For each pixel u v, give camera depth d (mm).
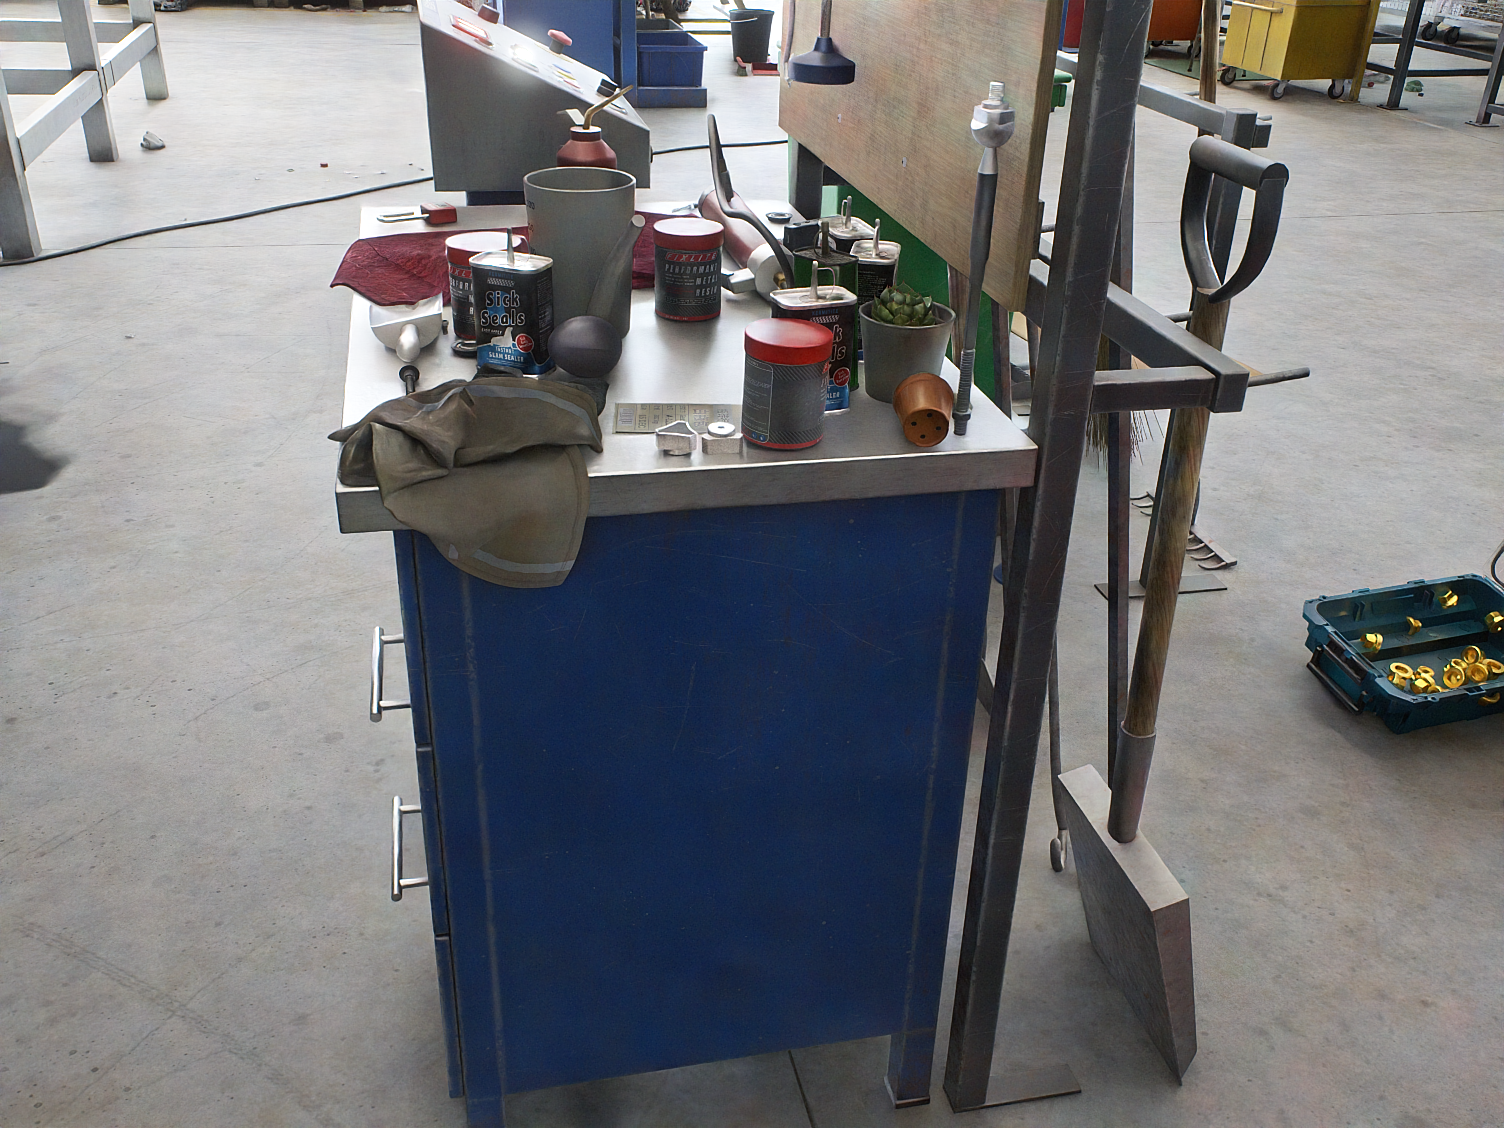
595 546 1198
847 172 1638
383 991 1764
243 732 2252
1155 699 1521
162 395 3541
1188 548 2937
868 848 1430
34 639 2485
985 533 1282
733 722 1318
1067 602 2724
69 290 4279
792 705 1324
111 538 2838
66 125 5098
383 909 1896
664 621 1249
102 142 5792
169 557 2773
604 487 1152
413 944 1839
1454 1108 1658
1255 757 2279
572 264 1383
